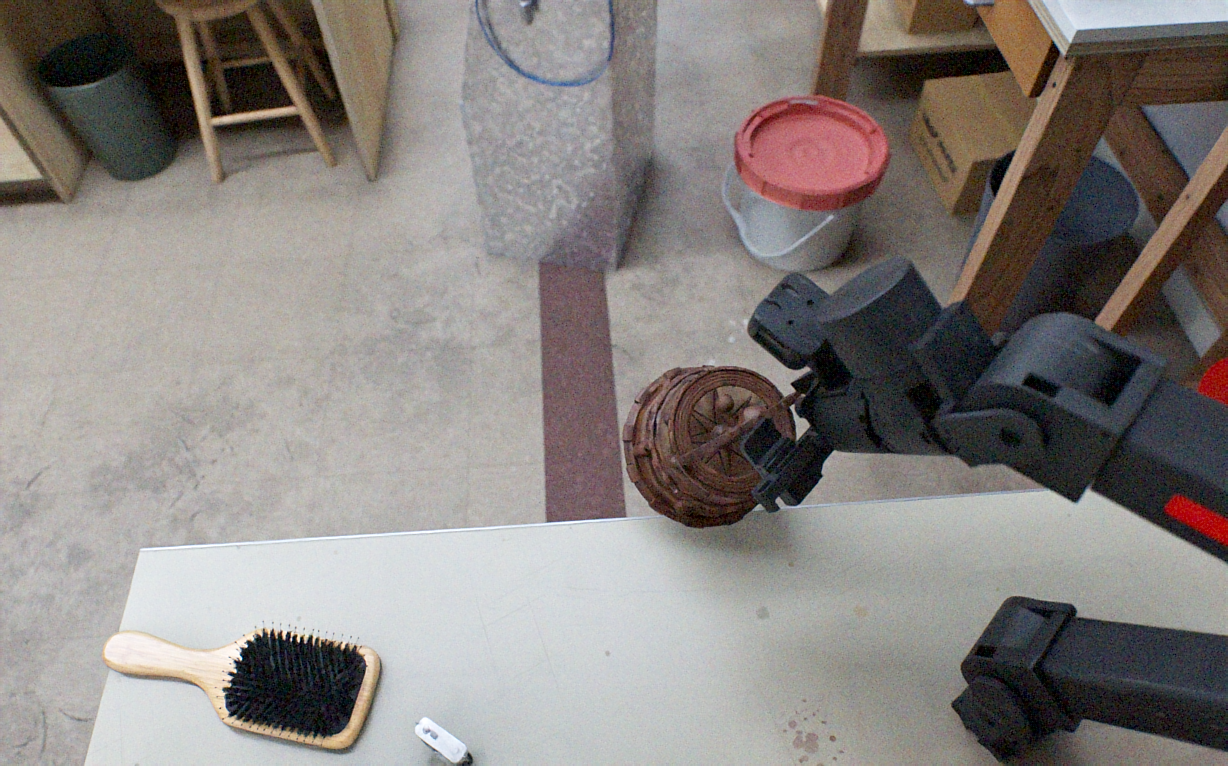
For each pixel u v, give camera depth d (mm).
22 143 2054
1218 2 1026
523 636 736
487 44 1583
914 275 469
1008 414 419
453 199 2169
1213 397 1291
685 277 1984
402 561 781
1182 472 382
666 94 2378
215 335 1943
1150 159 1841
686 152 2234
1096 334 424
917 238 2025
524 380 1834
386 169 2246
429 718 700
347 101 2019
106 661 725
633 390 1807
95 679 1498
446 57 2523
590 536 788
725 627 733
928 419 481
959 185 1996
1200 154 1771
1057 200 1246
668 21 2582
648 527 790
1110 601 731
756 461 588
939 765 662
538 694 707
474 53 1606
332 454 1747
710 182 2165
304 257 2073
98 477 1738
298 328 1945
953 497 796
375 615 752
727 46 2496
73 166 2241
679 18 2589
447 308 1960
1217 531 388
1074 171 1202
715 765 670
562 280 1994
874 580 751
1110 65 1062
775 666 712
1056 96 1102
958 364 462
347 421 1792
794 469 574
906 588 746
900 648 716
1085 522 774
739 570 762
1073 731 562
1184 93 1102
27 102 2065
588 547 781
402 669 724
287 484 1711
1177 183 1778
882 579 752
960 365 463
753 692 701
